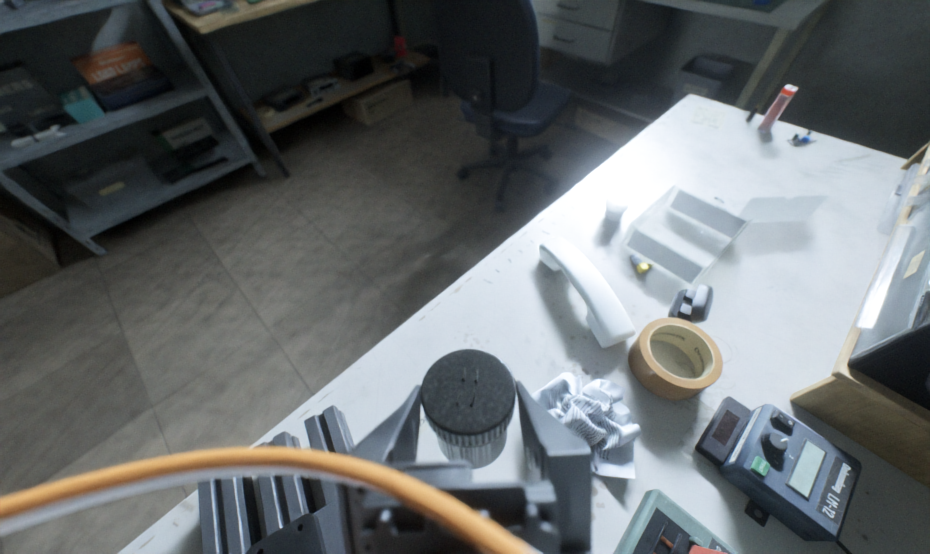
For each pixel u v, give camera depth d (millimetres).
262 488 389
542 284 589
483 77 1283
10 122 1515
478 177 1981
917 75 1470
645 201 701
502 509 141
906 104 1536
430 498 112
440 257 1630
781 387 467
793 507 353
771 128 832
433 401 223
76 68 1657
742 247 616
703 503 394
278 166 2022
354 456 163
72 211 1758
